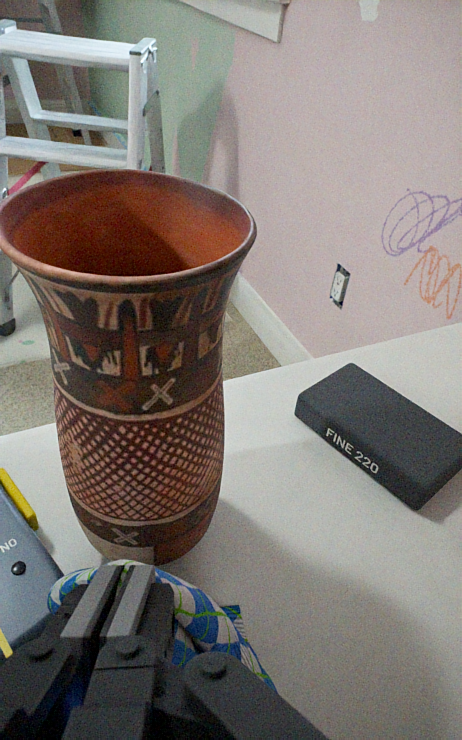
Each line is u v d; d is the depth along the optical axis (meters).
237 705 0.093
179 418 0.218
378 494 0.357
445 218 0.938
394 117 1.002
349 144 1.134
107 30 2.653
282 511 0.341
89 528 0.267
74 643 0.116
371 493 0.357
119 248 0.241
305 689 0.262
